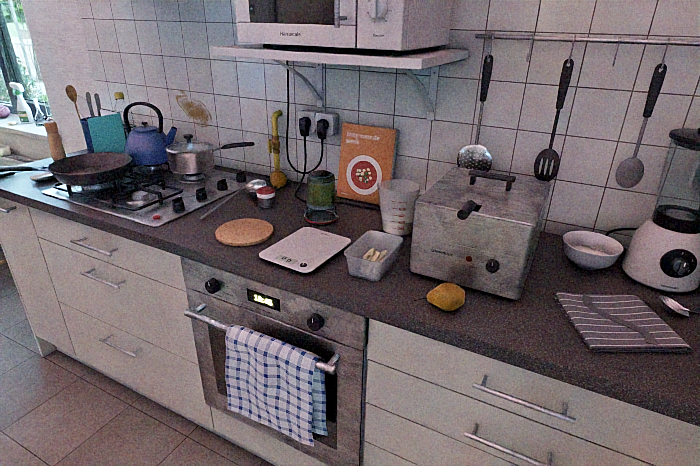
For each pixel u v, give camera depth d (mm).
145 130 1742
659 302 1043
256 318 1238
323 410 1212
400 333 1043
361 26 996
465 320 968
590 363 853
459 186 1138
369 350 1110
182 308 1427
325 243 1245
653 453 860
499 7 1204
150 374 1699
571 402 901
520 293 1011
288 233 1339
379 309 1005
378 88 1452
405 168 1515
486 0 1212
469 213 910
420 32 1050
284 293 1145
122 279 1531
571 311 976
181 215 1433
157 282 1438
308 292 1091
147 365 1683
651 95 1069
